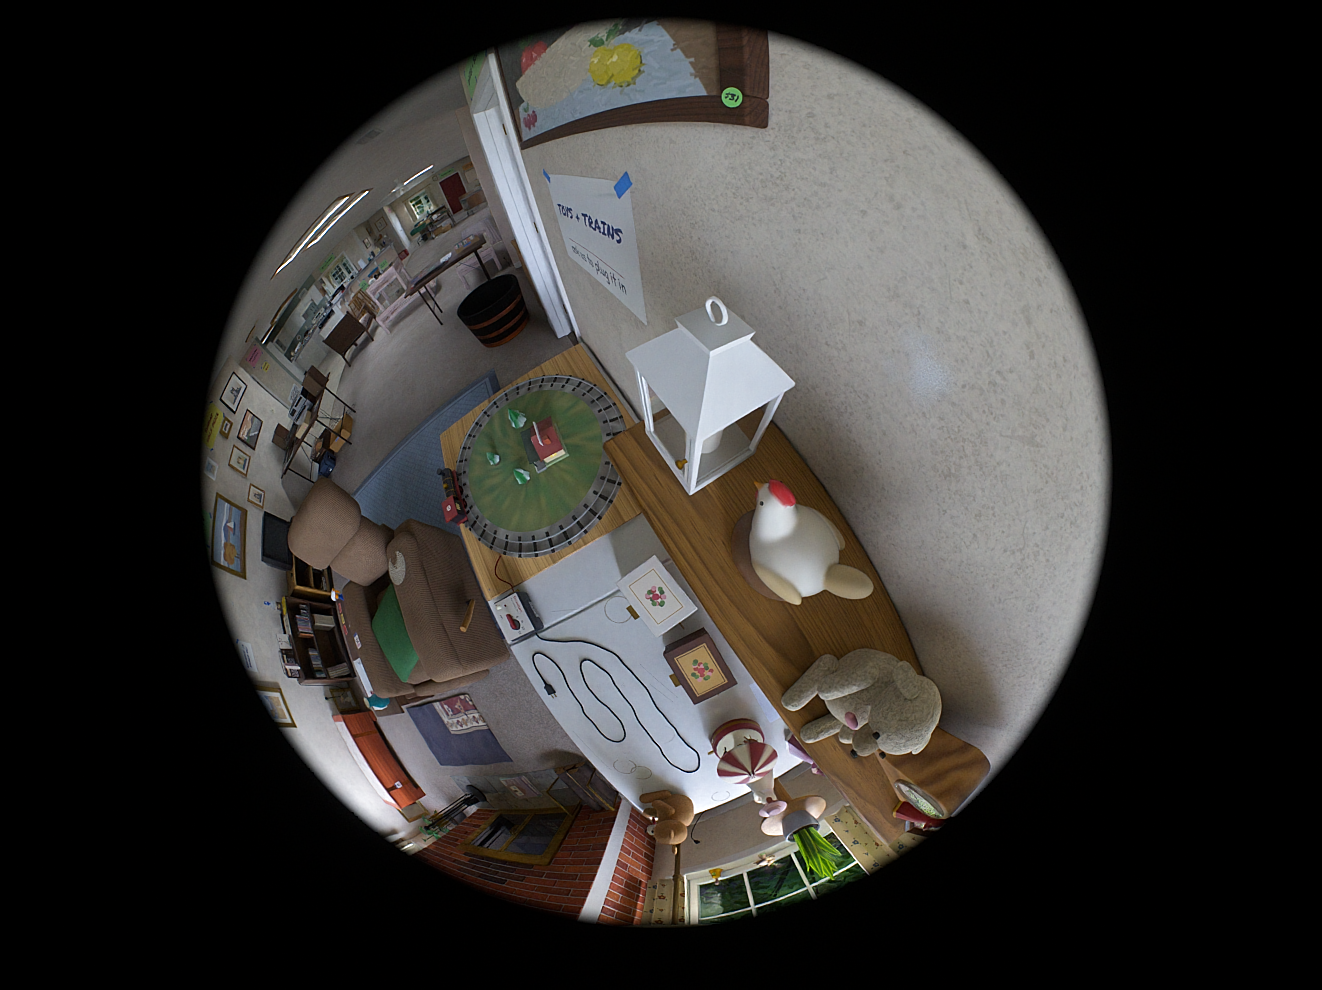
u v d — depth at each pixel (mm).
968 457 108
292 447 1345
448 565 1275
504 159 715
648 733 634
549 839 610
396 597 976
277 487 1154
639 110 103
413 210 4901
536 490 915
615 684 704
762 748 452
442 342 2438
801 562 192
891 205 66
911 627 212
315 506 585
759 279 210
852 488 250
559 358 1125
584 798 858
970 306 63
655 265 341
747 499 296
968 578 124
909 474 170
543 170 373
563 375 1086
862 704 141
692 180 172
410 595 894
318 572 1388
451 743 1050
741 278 228
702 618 770
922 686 97
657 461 317
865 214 86
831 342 186
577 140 218
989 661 83
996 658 75
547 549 845
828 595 252
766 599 258
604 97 101
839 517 280
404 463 1903
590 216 383
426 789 723
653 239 299
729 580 269
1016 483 70
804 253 150
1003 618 78
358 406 2338
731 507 294
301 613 868
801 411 271
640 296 443
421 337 2578
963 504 122
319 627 1074
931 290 83
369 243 3700
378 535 972
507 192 938
